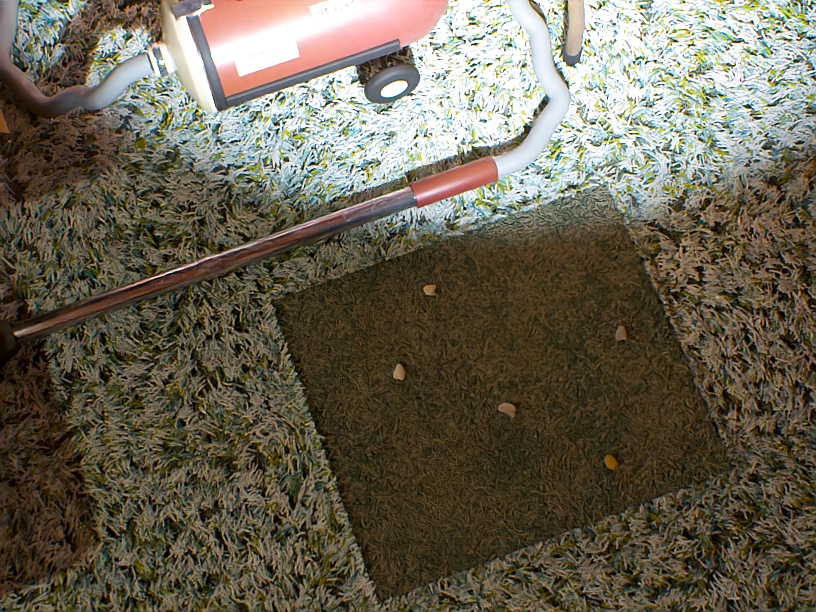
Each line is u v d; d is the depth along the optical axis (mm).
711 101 2262
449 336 2137
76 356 2136
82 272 2183
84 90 2175
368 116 2253
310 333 2139
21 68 2287
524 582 2032
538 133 2200
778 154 2227
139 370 2133
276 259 2188
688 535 2059
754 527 2056
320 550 2052
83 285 2167
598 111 2260
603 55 2284
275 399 2115
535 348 2131
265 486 2078
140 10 2317
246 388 2120
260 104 2257
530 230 2187
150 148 2237
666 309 2149
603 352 2129
